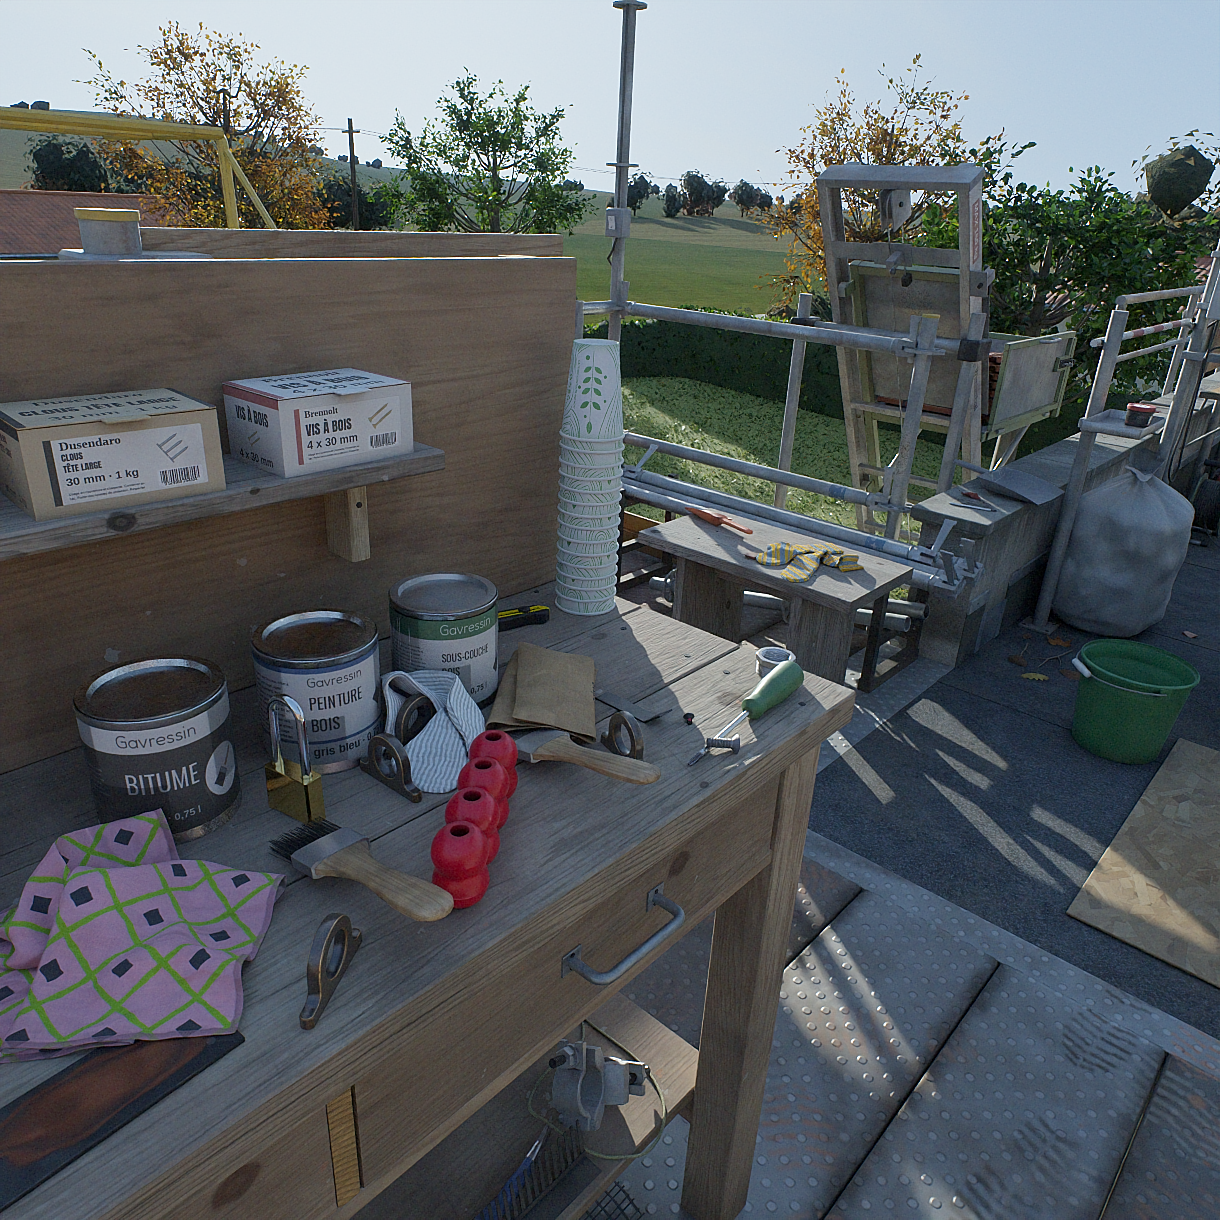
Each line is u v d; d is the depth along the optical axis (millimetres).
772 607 3054
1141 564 3089
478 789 706
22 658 782
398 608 887
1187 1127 1493
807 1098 1508
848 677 2891
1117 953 1844
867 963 1787
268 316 851
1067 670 2995
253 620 937
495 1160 1135
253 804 779
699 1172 1281
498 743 767
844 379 3639
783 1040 1611
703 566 2716
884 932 1866
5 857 704
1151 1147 1457
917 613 2850
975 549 2839
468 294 1012
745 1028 1134
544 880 709
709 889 927
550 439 1177
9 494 705
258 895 660
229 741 747
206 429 731
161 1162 491
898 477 2962
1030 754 2523
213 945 622
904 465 2940
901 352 2846
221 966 588
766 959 1100
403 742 855
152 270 766
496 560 1171
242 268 820
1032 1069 1581
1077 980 1772
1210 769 2478
